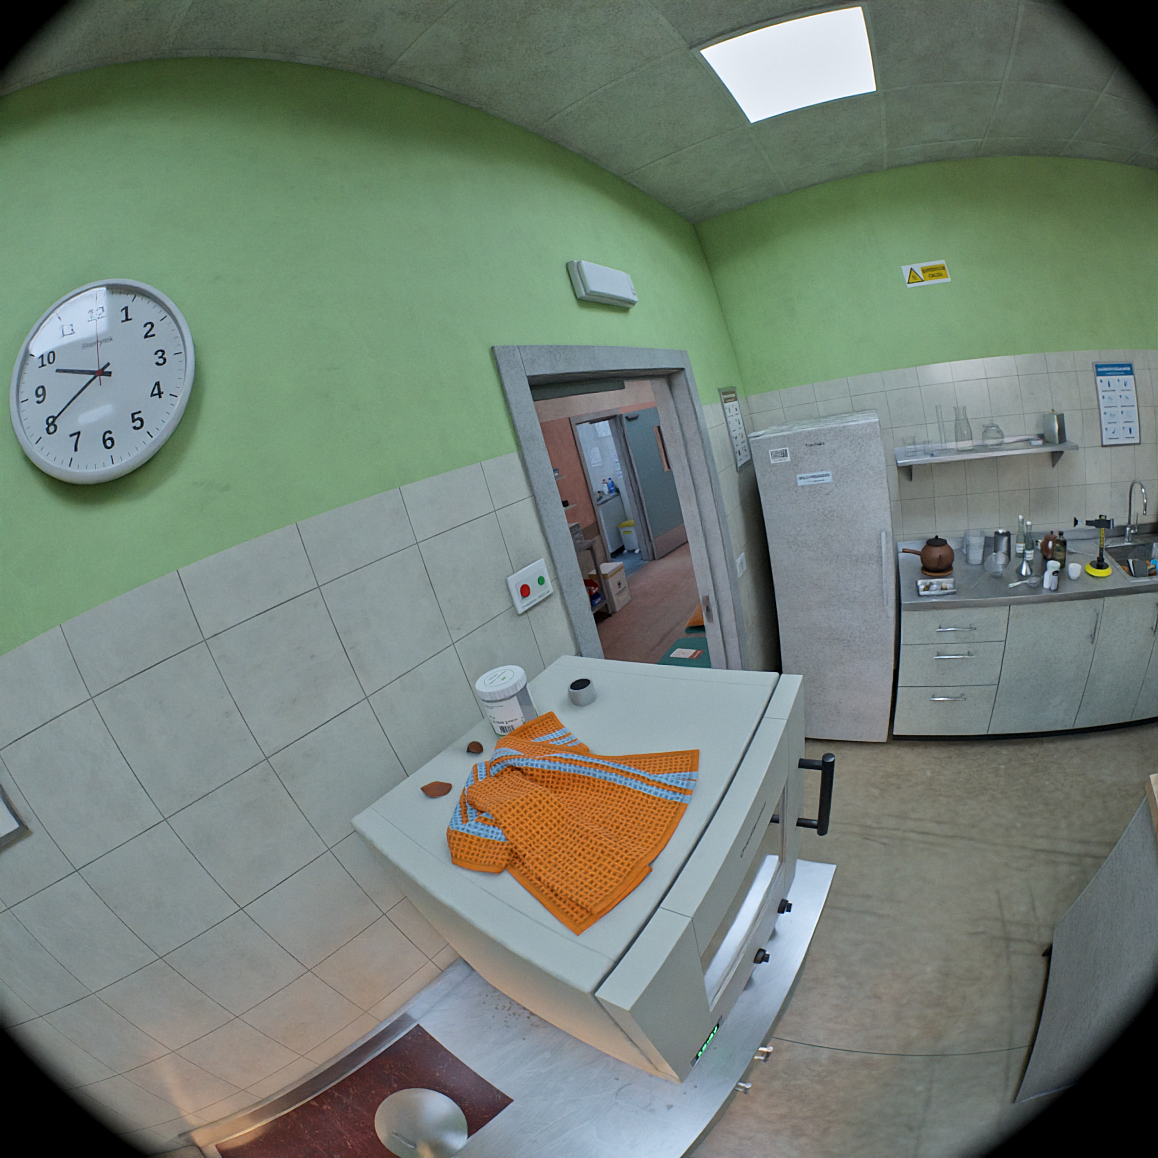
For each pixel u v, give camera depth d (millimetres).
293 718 583
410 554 774
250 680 540
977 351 1507
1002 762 1374
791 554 1957
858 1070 496
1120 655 926
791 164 1457
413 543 780
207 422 506
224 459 529
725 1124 486
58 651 317
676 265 1840
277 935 465
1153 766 596
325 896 554
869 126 1031
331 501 664
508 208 1002
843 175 1522
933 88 635
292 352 606
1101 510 1225
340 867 589
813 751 2122
